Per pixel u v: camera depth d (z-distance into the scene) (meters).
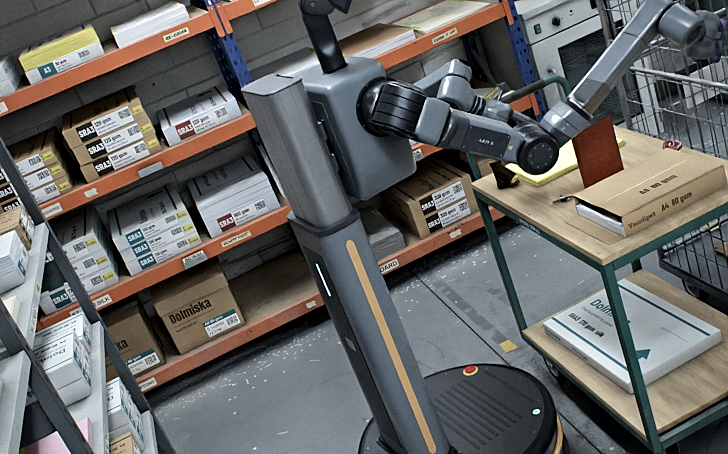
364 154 1.994
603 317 2.657
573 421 2.702
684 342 2.412
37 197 3.360
